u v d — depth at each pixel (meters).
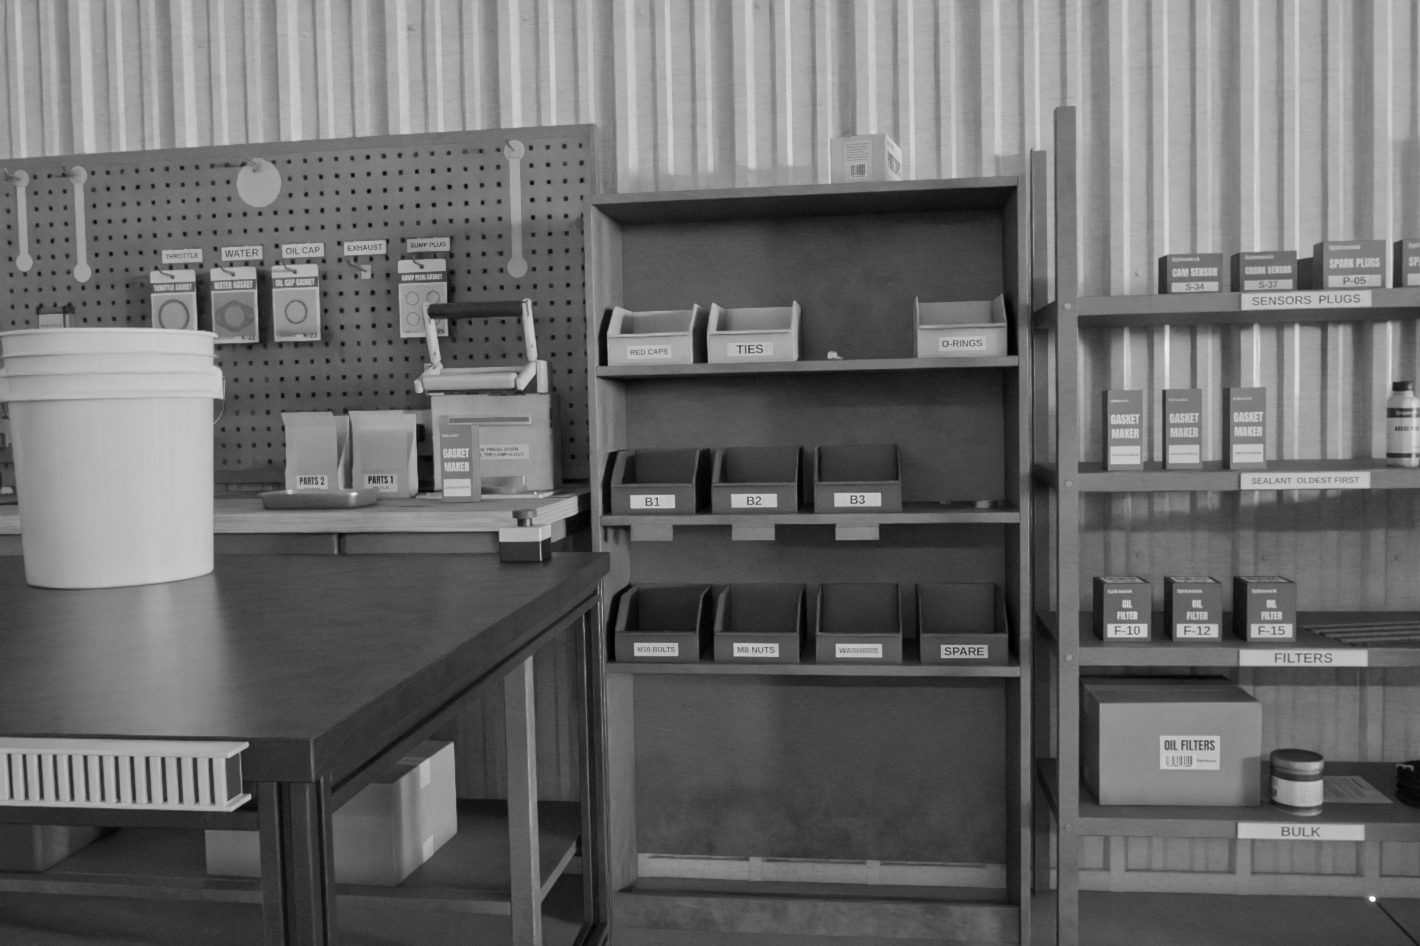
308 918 0.934
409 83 2.788
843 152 2.410
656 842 2.784
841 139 2.410
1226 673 2.617
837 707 2.707
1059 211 2.199
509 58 2.732
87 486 1.715
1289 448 2.564
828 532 2.685
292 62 2.809
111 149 2.896
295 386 2.814
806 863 2.752
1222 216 2.561
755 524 2.420
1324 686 2.584
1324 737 2.590
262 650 1.257
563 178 2.697
